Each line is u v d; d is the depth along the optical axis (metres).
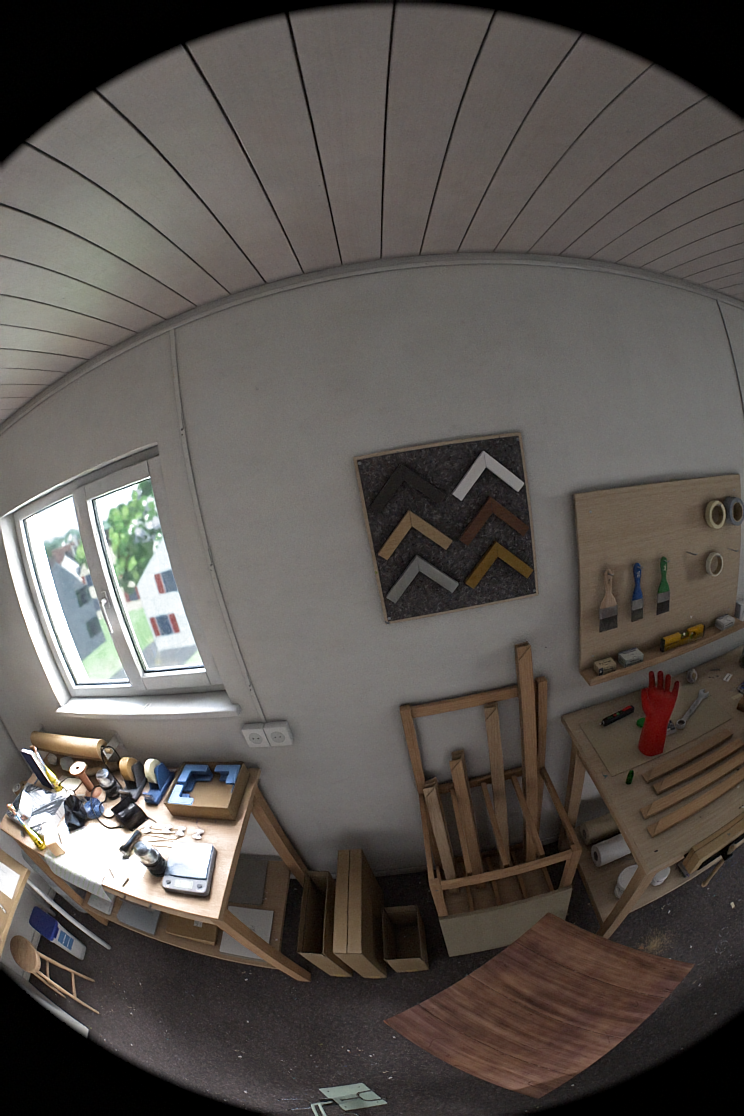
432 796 1.422
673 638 1.306
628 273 1.009
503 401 1.151
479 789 1.543
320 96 0.224
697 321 1.056
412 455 1.172
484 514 1.203
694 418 1.168
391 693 1.391
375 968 0.991
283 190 0.522
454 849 1.664
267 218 0.625
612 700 1.437
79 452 1.112
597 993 0.426
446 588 1.258
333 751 1.454
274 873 1.525
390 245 0.914
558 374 1.130
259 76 0.125
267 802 1.530
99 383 1.052
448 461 1.180
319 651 1.338
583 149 0.358
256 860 1.597
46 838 0.792
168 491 1.176
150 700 1.451
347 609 1.303
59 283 0.465
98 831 1.006
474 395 1.145
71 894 0.945
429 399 1.144
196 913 0.744
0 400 0.816
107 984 0.507
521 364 1.121
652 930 0.897
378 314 1.067
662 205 0.495
